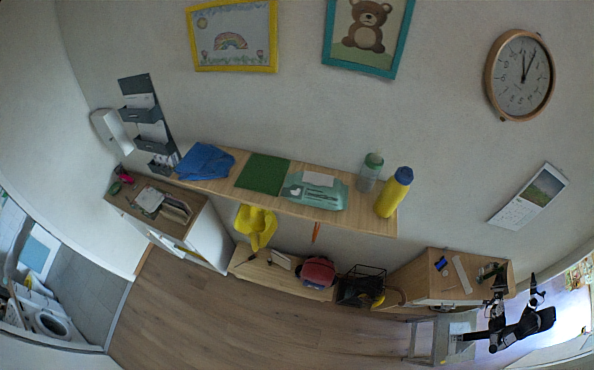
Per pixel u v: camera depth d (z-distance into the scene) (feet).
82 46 1.276
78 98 2.056
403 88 1.347
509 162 1.373
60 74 1.384
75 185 2.494
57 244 4.239
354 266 4.198
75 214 2.543
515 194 1.605
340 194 1.871
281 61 1.449
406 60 1.163
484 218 2.121
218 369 3.469
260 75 1.591
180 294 4.641
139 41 1.359
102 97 2.134
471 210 2.100
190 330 4.039
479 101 1.132
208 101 1.931
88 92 2.072
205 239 3.755
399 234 2.984
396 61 1.153
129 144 2.932
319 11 1.056
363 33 1.087
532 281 1.745
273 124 2.000
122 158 3.601
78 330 2.744
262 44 1.323
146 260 5.098
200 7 1.059
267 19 1.145
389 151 1.872
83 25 0.984
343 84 1.487
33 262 2.619
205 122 2.187
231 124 2.128
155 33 1.296
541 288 3.992
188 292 4.721
